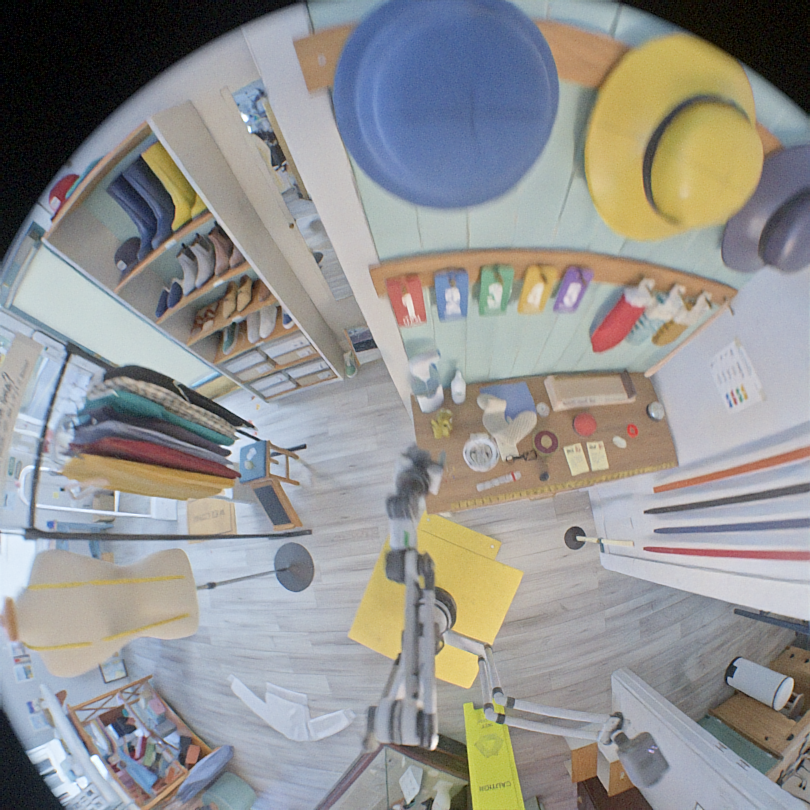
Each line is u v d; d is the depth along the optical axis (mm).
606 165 167
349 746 1362
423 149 121
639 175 158
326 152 152
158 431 593
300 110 87
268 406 1798
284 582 1567
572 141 164
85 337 554
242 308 915
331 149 150
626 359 805
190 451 720
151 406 533
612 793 893
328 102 89
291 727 1355
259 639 1502
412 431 1742
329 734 1359
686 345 665
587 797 981
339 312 1472
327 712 1415
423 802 971
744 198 105
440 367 755
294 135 115
